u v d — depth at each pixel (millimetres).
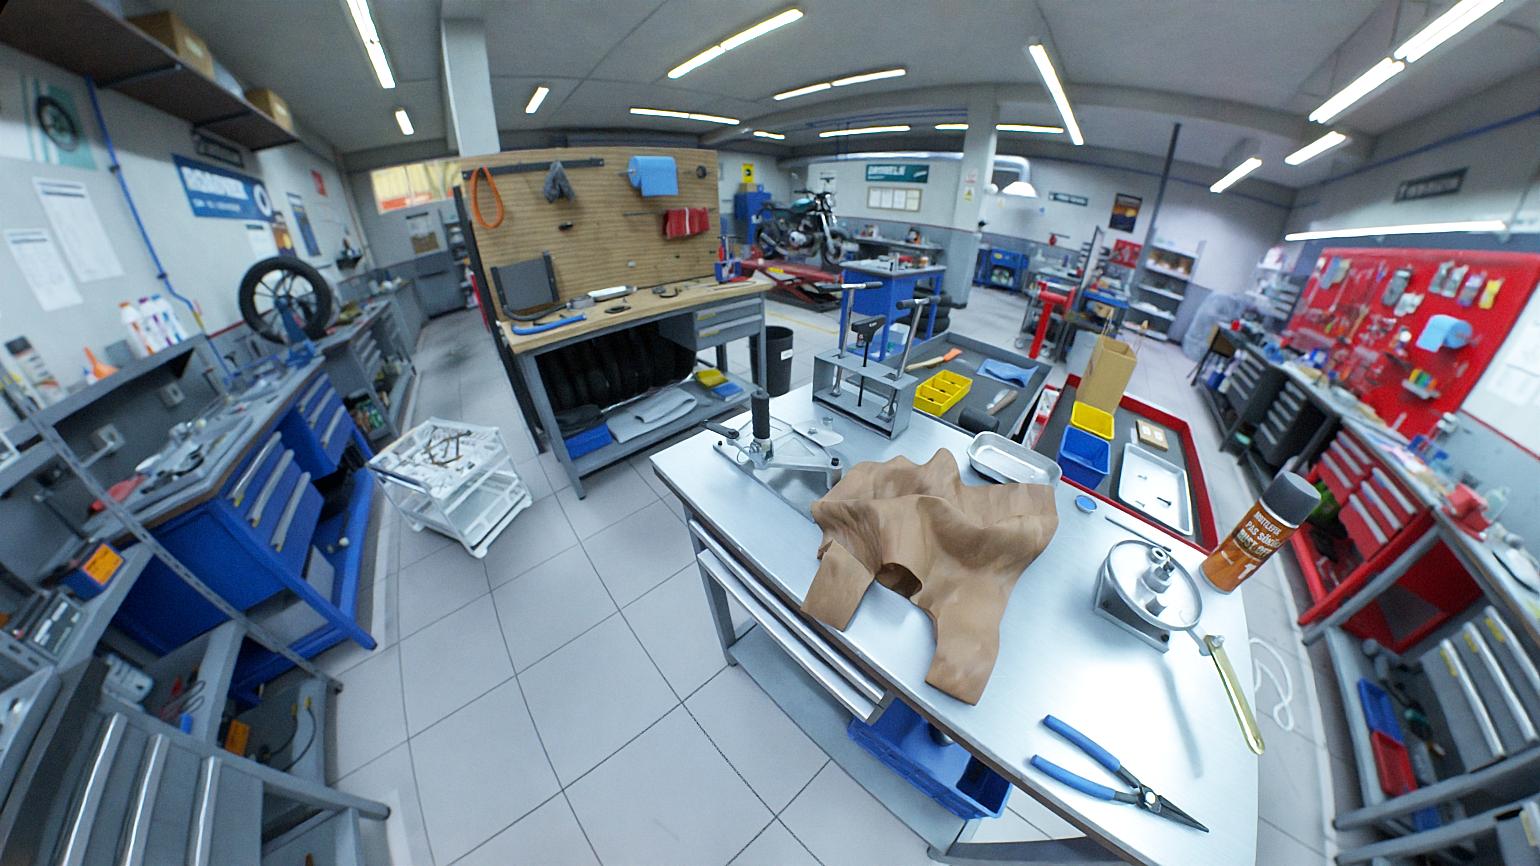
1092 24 1693
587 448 1792
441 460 1471
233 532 522
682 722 956
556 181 1330
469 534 1408
